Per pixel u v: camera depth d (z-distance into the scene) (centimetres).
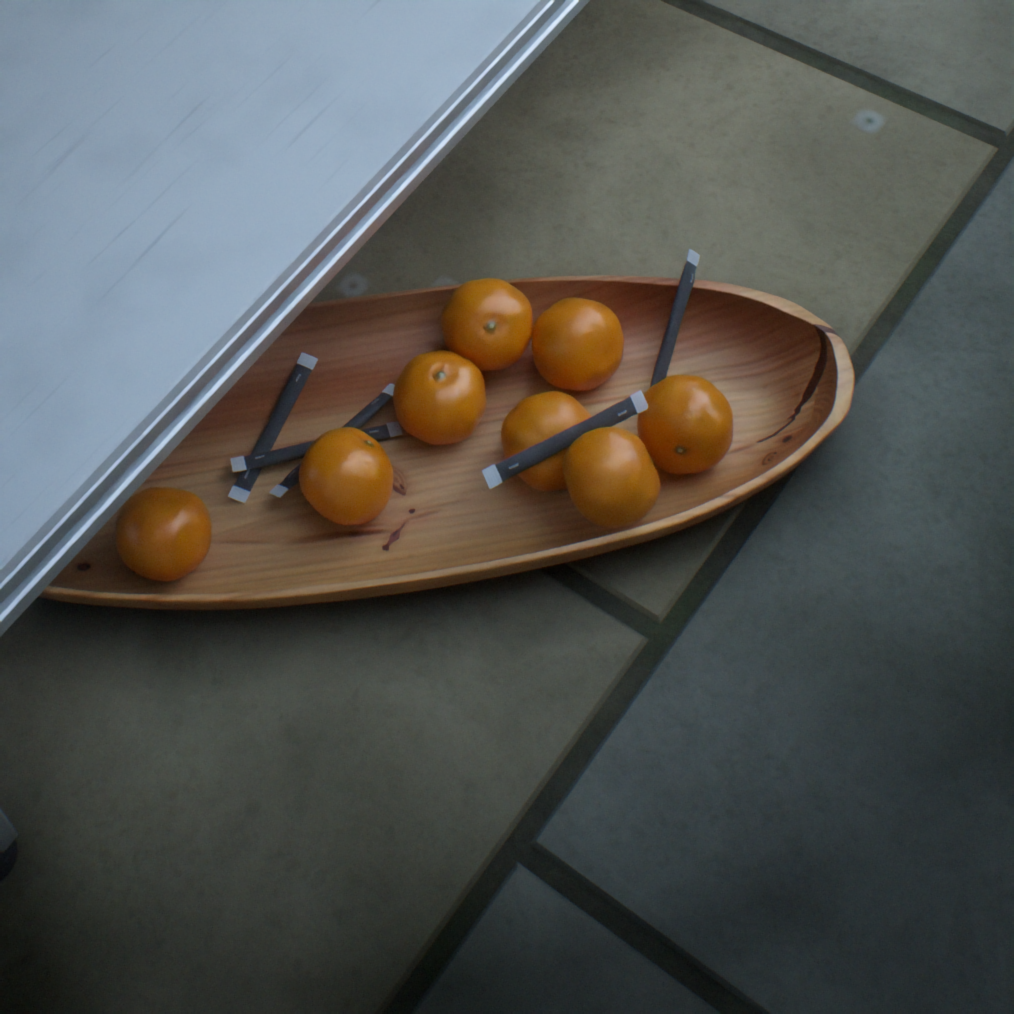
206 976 96.2
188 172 103.2
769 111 131.1
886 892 94.8
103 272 99.2
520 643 106.4
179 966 96.7
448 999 93.9
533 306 119.1
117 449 91.9
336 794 101.8
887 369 115.6
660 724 102.2
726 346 116.6
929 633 103.8
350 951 96.1
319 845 100.0
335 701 105.4
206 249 99.3
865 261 121.3
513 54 109.2
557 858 98.0
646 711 102.8
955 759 98.9
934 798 97.6
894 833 96.7
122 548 107.9
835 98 131.1
